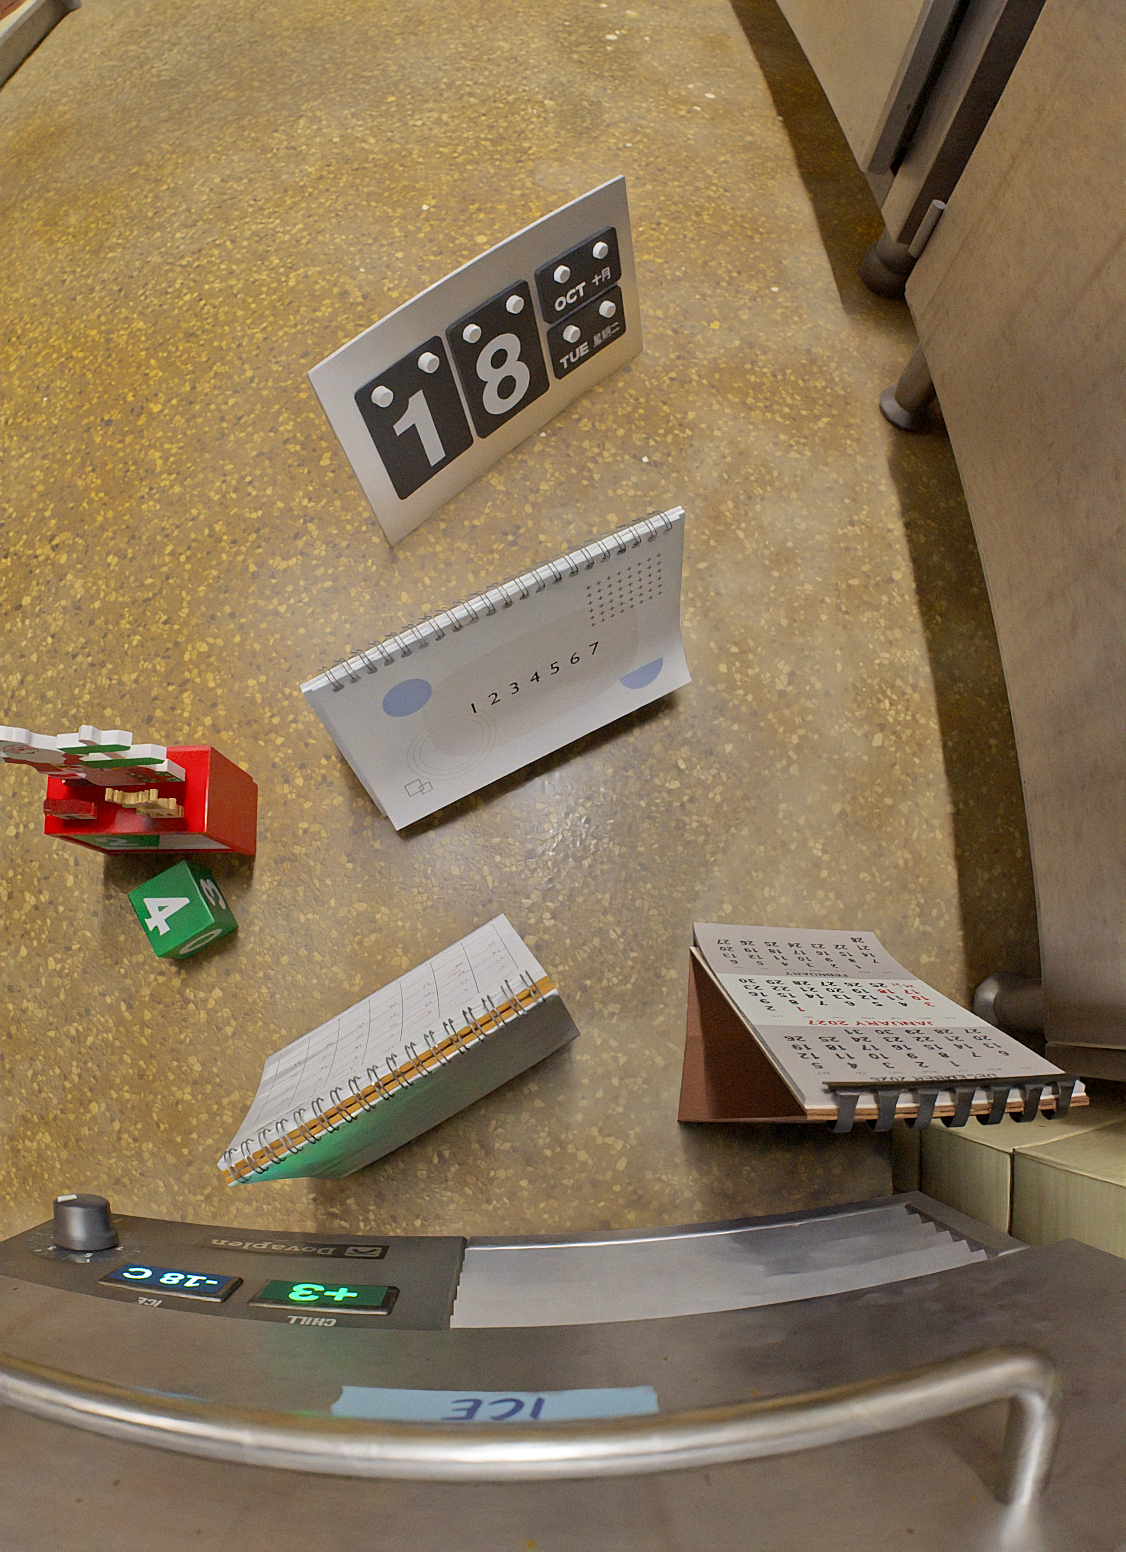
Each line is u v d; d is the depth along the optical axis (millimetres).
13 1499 92
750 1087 454
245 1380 181
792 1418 107
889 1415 106
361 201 603
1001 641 424
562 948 472
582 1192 440
